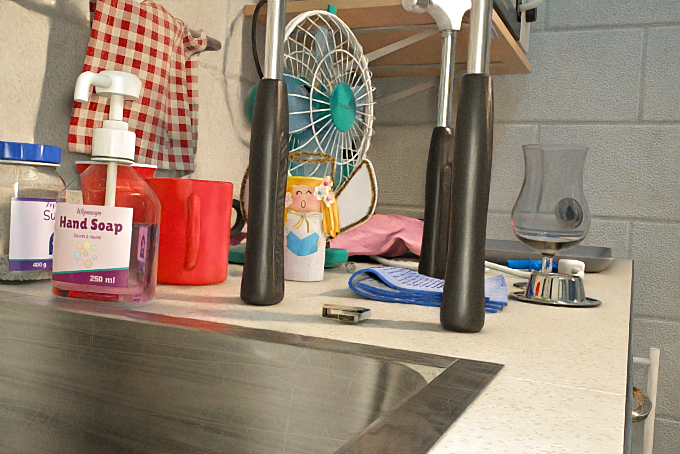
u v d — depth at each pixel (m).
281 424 0.386
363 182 0.723
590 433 0.261
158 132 0.823
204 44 0.931
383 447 0.230
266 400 0.391
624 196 1.412
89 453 0.441
